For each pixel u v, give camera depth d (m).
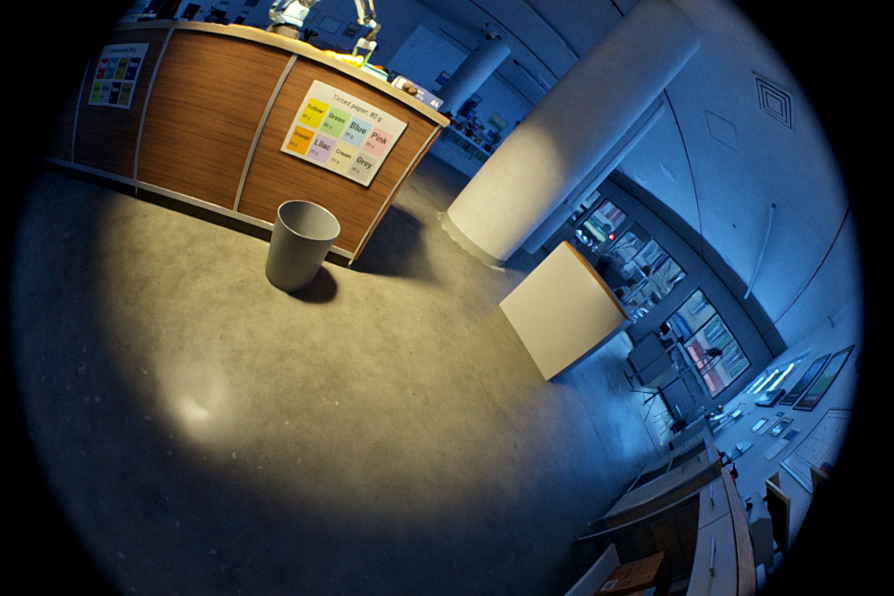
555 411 1.724
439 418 1.116
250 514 0.462
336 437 0.796
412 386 1.151
